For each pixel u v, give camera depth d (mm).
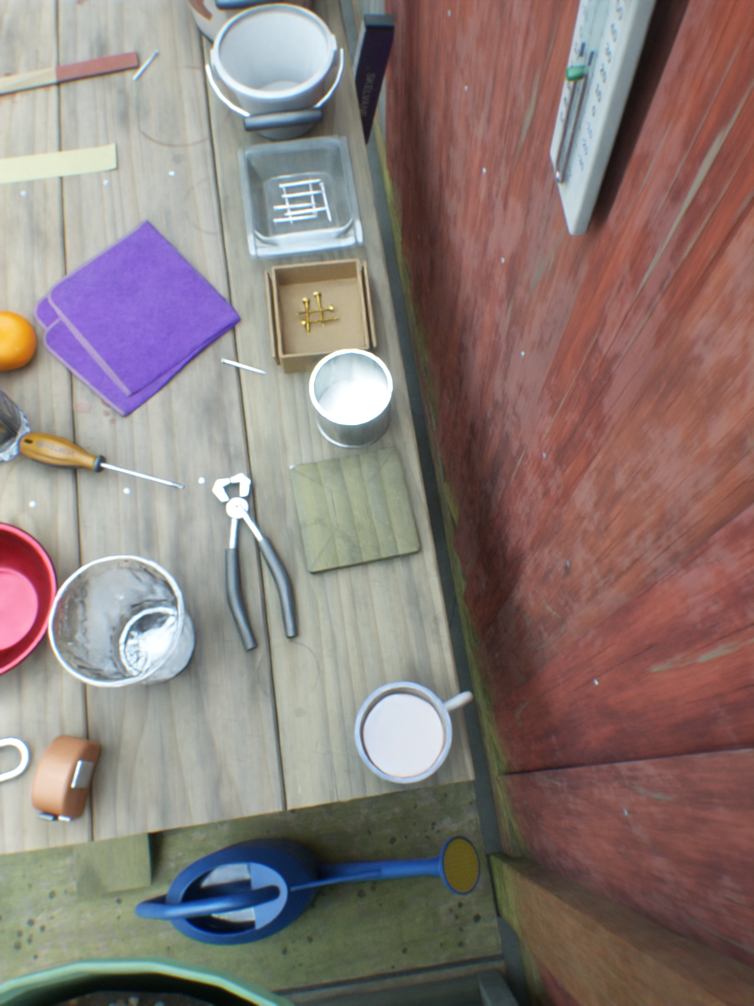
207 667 913
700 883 571
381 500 945
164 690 906
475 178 926
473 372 1117
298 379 1013
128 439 990
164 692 906
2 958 1529
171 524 960
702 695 516
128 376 1005
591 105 485
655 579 535
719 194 403
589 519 674
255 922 1330
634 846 710
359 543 935
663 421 493
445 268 1243
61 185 1095
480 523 1286
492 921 1553
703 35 377
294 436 992
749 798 451
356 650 918
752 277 368
